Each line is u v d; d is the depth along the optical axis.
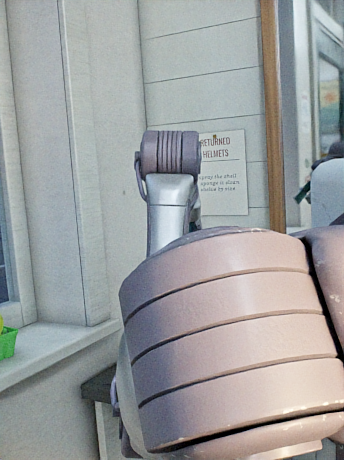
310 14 1.053
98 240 1.111
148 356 0.221
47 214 1.107
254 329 0.205
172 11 1.215
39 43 1.045
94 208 1.098
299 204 1.129
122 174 1.213
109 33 1.159
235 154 1.193
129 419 0.271
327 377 0.206
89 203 1.083
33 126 1.087
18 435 0.936
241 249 0.221
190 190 0.621
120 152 1.204
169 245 0.237
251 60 1.142
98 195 1.109
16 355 0.951
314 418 0.200
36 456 0.977
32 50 1.056
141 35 1.266
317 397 0.198
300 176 1.118
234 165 1.199
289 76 1.095
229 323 0.208
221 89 1.188
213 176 1.229
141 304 0.230
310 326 0.215
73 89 1.032
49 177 1.088
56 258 1.115
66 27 1.010
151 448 0.217
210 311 0.210
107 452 1.078
